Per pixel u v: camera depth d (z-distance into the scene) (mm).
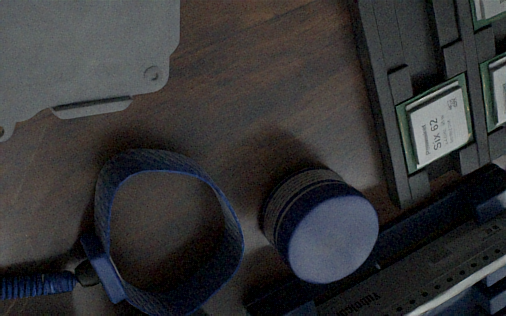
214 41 331
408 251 413
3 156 316
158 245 362
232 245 365
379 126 375
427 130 378
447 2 358
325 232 356
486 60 380
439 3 356
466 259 393
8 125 276
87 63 278
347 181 389
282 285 395
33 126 316
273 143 363
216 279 365
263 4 333
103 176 331
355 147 382
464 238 405
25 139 317
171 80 331
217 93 342
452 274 388
